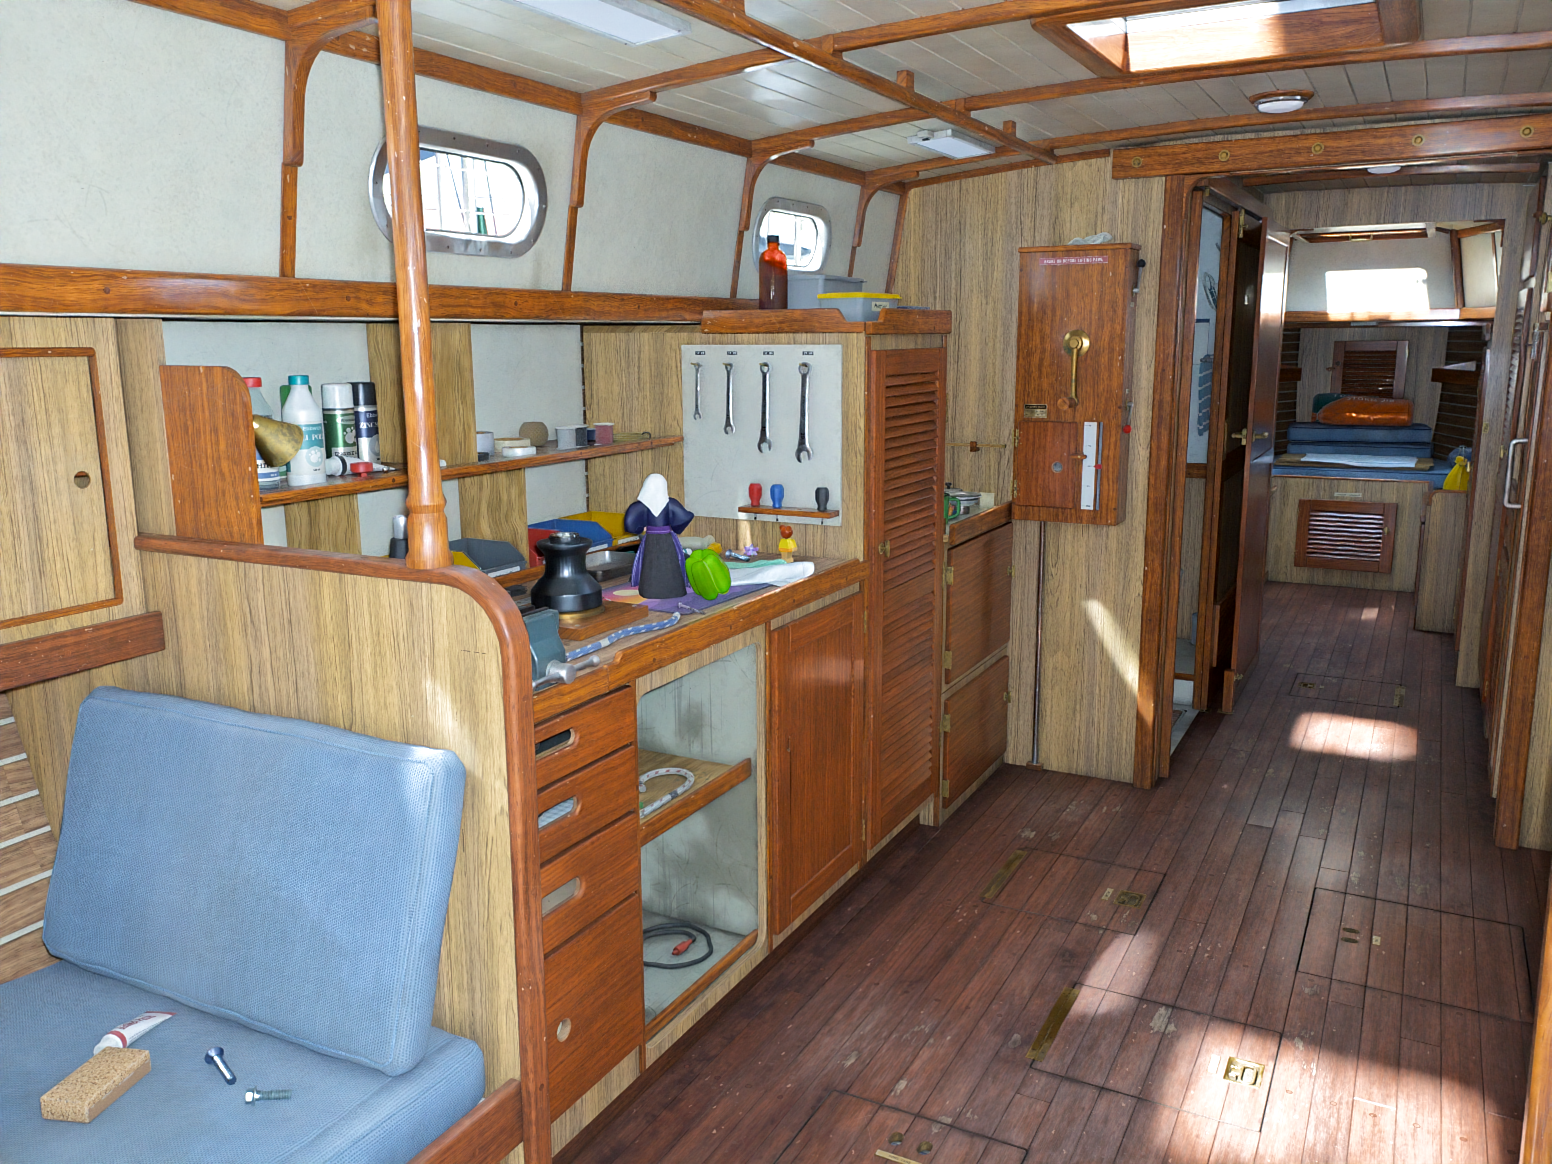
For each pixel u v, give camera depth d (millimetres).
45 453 1732
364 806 1585
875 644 3008
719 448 3060
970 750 3743
